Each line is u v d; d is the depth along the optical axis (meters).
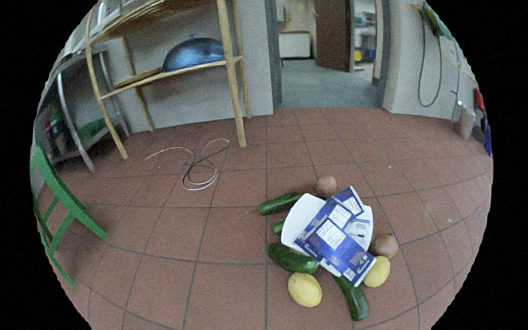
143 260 0.440
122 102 1.115
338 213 0.421
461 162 0.611
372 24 3.641
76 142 0.707
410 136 0.854
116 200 0.659
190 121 1.244
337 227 0.392
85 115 1.144
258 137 0.958
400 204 0.511
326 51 2.768
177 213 0.587
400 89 1.013
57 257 0.347
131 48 0.865
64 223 0.335
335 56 2.611
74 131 0.677
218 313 0.332
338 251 0.359
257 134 0.987
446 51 0.674
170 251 0.469
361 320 0.276
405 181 0.590
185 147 0.960
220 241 0.493
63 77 0.612
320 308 0.322
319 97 1.454
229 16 0.808
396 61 0.924
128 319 0.281
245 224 0.535
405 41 0.779
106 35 0.551
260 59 0.977
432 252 0.345
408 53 0.830
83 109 1.102
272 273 0.407
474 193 0.426
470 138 0.801
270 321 0.313
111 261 0.423
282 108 1.284
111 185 0.751
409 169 0.640
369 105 1.264
